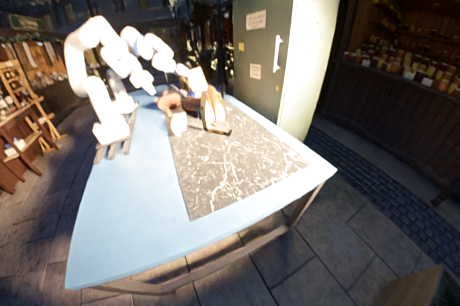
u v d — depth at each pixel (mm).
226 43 4182
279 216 1031
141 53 626
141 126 731
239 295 653
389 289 495
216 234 311
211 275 739
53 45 2717
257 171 460
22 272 502
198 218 340
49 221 884
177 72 729
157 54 632
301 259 784
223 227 324
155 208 361
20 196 1028
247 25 783
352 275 659
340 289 614
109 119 556
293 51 612
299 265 758
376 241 788
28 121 1383
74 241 265
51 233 806
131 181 433
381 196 1073
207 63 4296
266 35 685
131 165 493
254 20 714
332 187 1205
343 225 925
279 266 766
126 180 436
